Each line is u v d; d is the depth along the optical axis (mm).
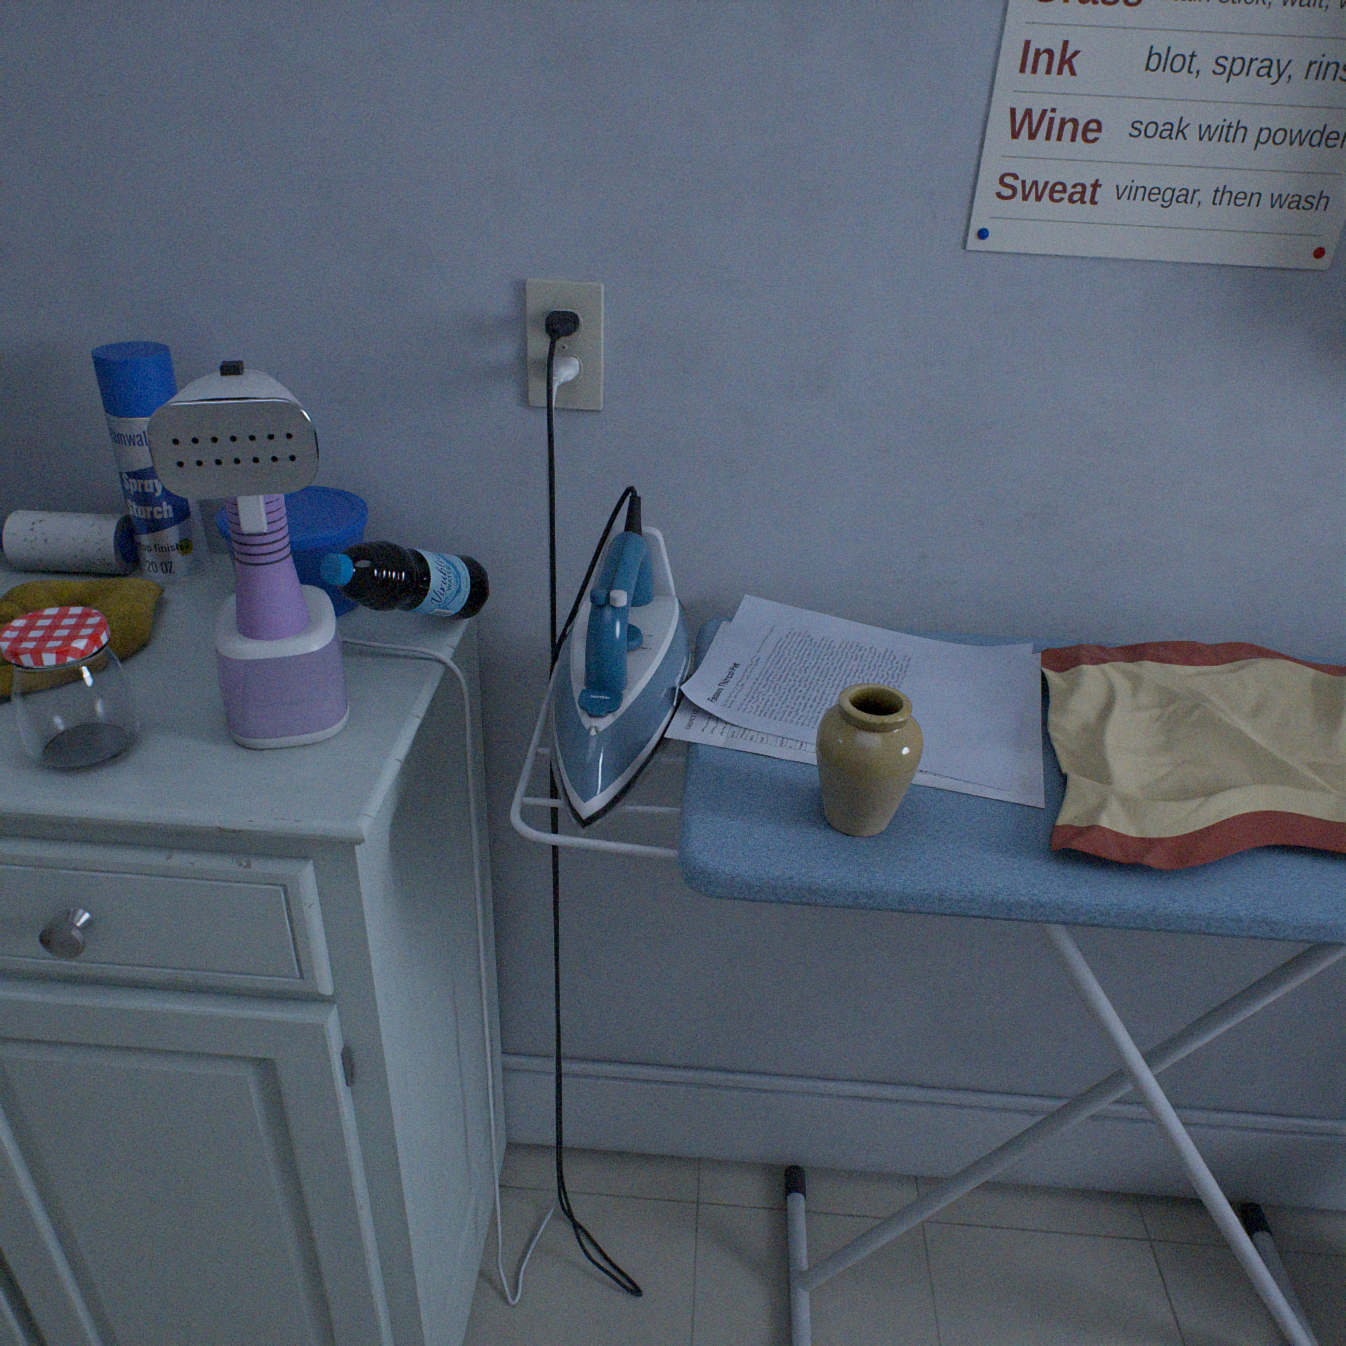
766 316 942
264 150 898
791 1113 1459
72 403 1021
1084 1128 1439
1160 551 1032
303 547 909
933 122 857
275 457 663
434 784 984
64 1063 867
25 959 815
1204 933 733
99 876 765
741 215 901
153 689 854
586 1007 1403
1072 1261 1415
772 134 869
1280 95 832
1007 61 831
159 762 773
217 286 957
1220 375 944
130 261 951
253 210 922
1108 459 989
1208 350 934
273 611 750
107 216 932
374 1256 992
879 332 943
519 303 949
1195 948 1287
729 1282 1372
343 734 813
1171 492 1001
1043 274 910
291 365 990
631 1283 1361
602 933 1333
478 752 1147
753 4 824
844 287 926
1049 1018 1362
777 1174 1505
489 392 992
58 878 769
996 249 901
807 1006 1377
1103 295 916
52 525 992
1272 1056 1373
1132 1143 1448
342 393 1000
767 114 861
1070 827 767
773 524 1041
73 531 990
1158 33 816
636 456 1015
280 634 755
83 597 922
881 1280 1383
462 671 1062
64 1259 1022
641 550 889
